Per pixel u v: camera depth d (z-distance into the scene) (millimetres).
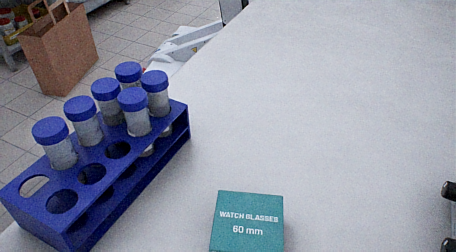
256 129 532
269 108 569
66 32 1983
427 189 449
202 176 463
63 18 1941
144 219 415
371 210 425
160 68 1586
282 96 593
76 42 2089
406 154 494
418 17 819
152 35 2597
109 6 2973
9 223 1419
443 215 420
